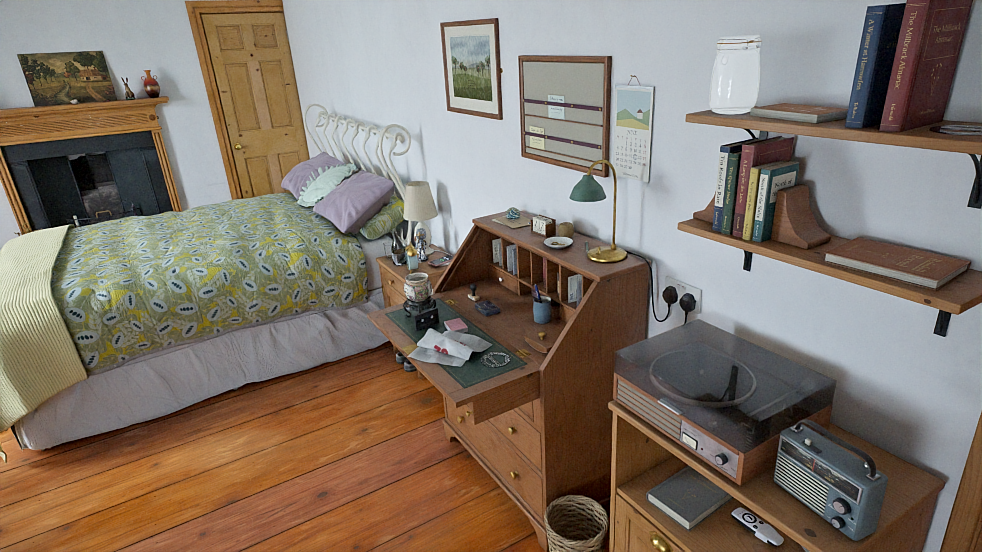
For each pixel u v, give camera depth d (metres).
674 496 1.717
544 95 2.296
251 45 5.113
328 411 3.079
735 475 1.369
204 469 2.720
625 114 1.962
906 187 1.310
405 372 3.389
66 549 2.343
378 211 3.499
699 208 1.803
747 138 1.608
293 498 2.514
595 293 1.917
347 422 2.982
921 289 1.167
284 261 3.225
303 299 3.284
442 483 2.544
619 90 1.959
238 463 2.743
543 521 2.163
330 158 4.312
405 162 3.678
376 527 2.340
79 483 2.689
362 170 3.835
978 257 1.231
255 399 3.222
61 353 2.739
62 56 4.487
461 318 2.291
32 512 2.542
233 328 3.157
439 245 3.542
